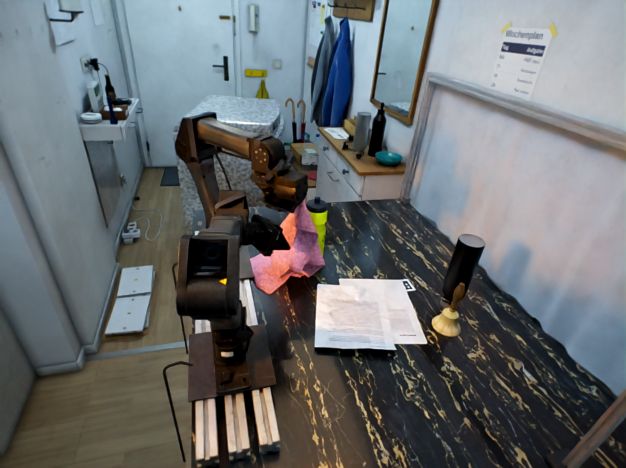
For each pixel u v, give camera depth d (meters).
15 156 1.322
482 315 1.117
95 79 2.483
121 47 3.327
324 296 1.133
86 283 1.851
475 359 0.969
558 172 1.002
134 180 3.465
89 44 2.415
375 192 1.942
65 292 1.670
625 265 0.857
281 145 0.864
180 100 3.669
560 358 0.995
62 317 1.659
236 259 0.547
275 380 0.813
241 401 0.770
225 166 2.369
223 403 0.807
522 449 0.772
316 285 1.176
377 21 2.195
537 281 1.101
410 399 0.852
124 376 1.789
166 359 1.892
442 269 1.307
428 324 1.066
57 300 1.623
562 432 0.812
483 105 1.252
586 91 1.001
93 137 2.054
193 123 0.911
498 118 1.194
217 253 0.578
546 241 1.065
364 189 1.913
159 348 1.944
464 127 1.362
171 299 2.267
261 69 3.741
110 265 2.289
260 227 0.890
